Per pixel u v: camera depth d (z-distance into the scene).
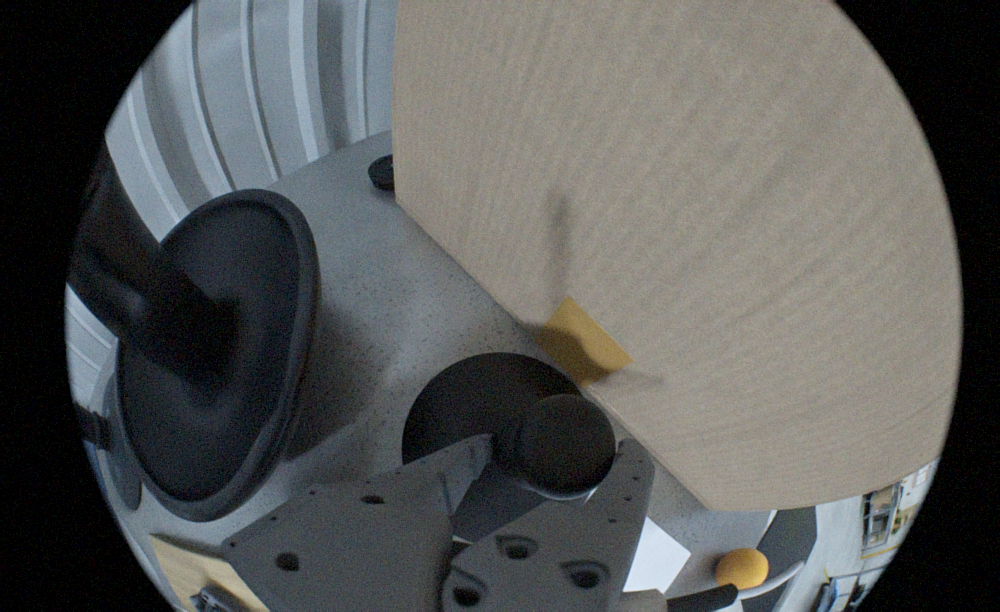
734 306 0.079
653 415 0.147
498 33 0.070
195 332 0.074
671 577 0.128
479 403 0.148
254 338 0.118
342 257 0.186
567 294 0.142
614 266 0.110
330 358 0.153
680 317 0.100
